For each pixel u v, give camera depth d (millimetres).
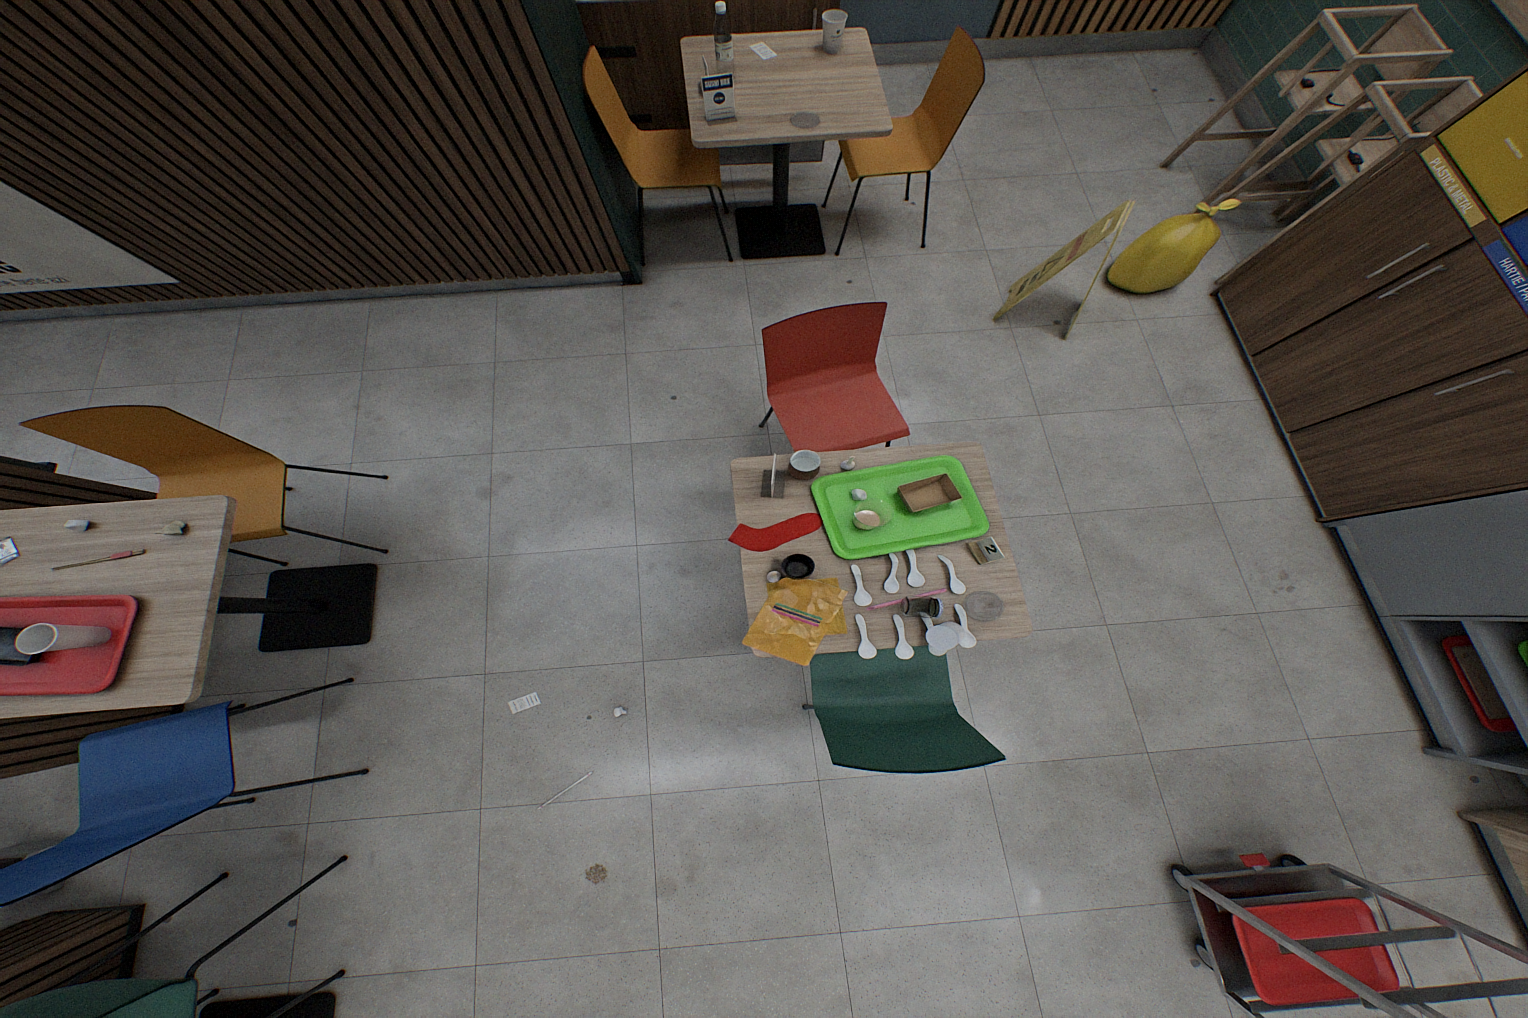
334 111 1565
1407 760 1833
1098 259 2494
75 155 1624
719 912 1701
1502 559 1579
